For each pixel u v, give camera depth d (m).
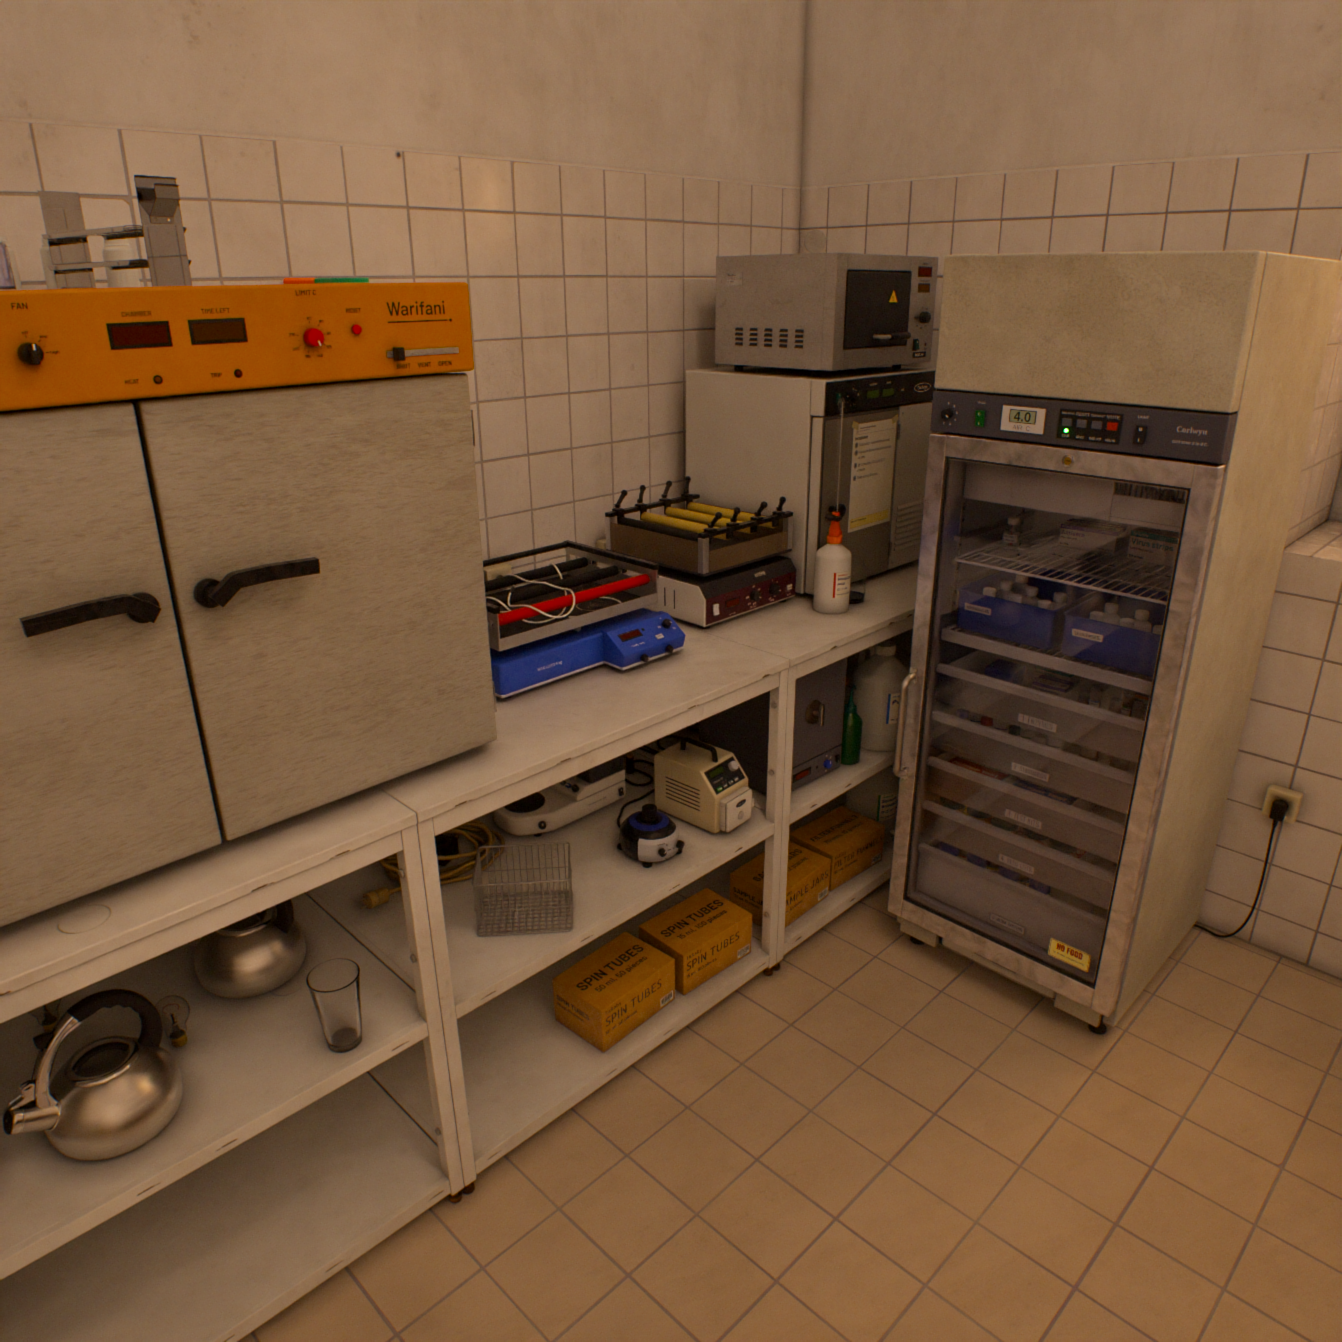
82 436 1.199
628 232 2.640
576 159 2.471
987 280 1.996
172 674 1.357
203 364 1.268
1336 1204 1.907
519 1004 2.395
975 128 2.645
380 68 2.058
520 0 2.243
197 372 1.265
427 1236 1.878
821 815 3.248
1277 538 2.235
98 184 1.742
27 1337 1.594
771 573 2.599
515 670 2.042
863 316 2.491
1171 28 2.247
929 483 2.218
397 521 1.549
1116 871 2.146
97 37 1.684
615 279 2.652
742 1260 1.829
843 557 2.533
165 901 1.383
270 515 1.399
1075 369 1.918
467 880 2.193
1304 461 2.342
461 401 1.575
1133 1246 1.838
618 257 2.638
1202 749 2.223
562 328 2.569
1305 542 2.469
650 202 2.667
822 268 2.399
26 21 1.604
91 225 1.752
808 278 2.436
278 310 1.319
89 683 1.280
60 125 1.676
